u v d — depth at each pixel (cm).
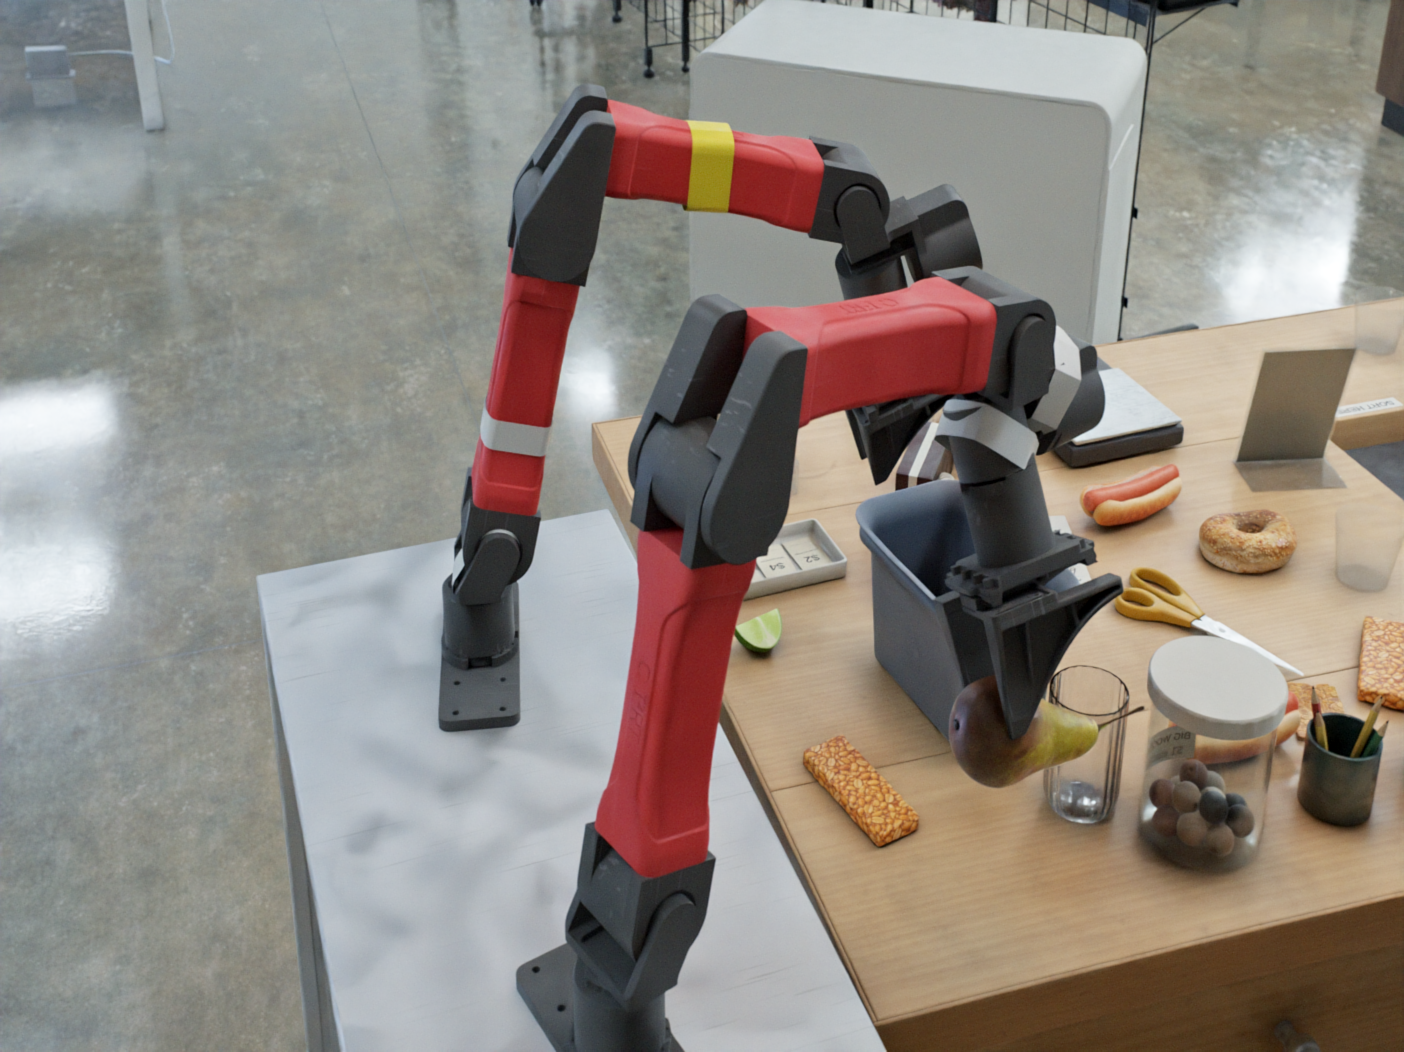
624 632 164.2
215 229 497.2
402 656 160.8
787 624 172.5
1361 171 546.6
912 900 141.0
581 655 161.1
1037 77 324.2
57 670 325.9
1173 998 145.3
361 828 141.6
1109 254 333.8
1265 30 669.2
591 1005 117.0
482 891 135.7
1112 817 149.8
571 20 672.9
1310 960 142.8
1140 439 200.3
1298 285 475.7
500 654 157.8
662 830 113.3
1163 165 550.8
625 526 194.8
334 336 442.2
